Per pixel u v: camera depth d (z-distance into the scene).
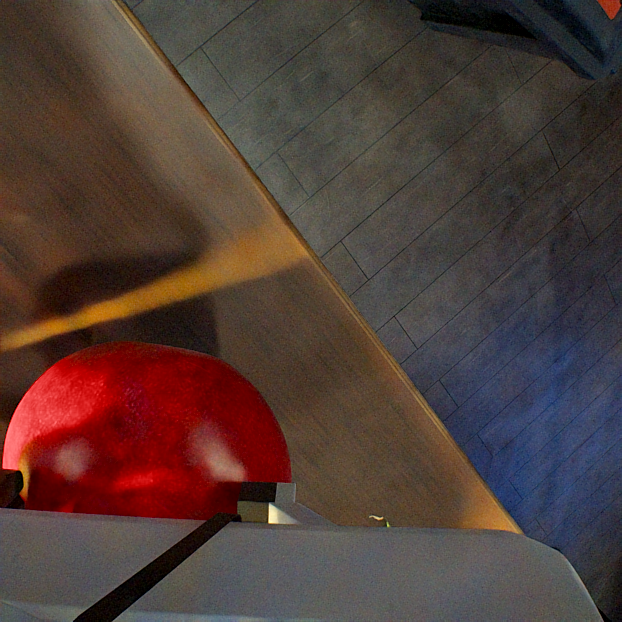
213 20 1.152
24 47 0.268
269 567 0.121
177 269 0.332
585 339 1.835
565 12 0.855
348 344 0.389
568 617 0.106
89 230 0.308
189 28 1.142
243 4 1.160
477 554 0.128
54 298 0.314
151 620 0.105
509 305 1.676
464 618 0.106
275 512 0.170
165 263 0.329
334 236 1.412
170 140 0.306
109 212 0.308
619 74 1.529
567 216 1.636
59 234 0.304
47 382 0.201
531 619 0.106
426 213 1.476
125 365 0.197
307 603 0.109
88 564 0.118
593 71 0.957
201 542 0.119
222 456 0.190
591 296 1.778
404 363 1.619
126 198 0.309
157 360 0.199
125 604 0.086
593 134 1.568
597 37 0.883
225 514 0.142
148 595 0.109
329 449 0.415
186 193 0.319
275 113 1.261
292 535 0.133
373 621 0.105
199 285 0.340
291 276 0.358
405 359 1.615
